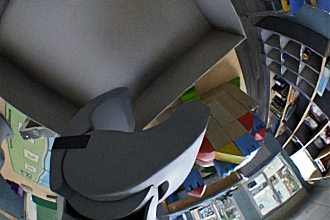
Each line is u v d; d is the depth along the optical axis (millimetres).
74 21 113
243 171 2929
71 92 184
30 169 262
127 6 128
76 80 175
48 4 68
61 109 165
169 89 183
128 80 211
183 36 185
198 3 140
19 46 79
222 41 154
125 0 121
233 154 168
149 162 56
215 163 207
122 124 135
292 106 1260
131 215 50
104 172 51
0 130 104
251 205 2261
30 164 247
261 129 207
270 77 1317
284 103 1507
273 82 1404
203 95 280
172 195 3369
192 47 198
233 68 263
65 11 94
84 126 74
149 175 51
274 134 2417
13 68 87
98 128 94
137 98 239
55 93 169
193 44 199
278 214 1498
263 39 906
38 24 81
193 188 184
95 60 168
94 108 89
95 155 57
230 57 240
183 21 167
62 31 114
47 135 155
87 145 62
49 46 117
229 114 221
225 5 102
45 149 237
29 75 123
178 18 161
